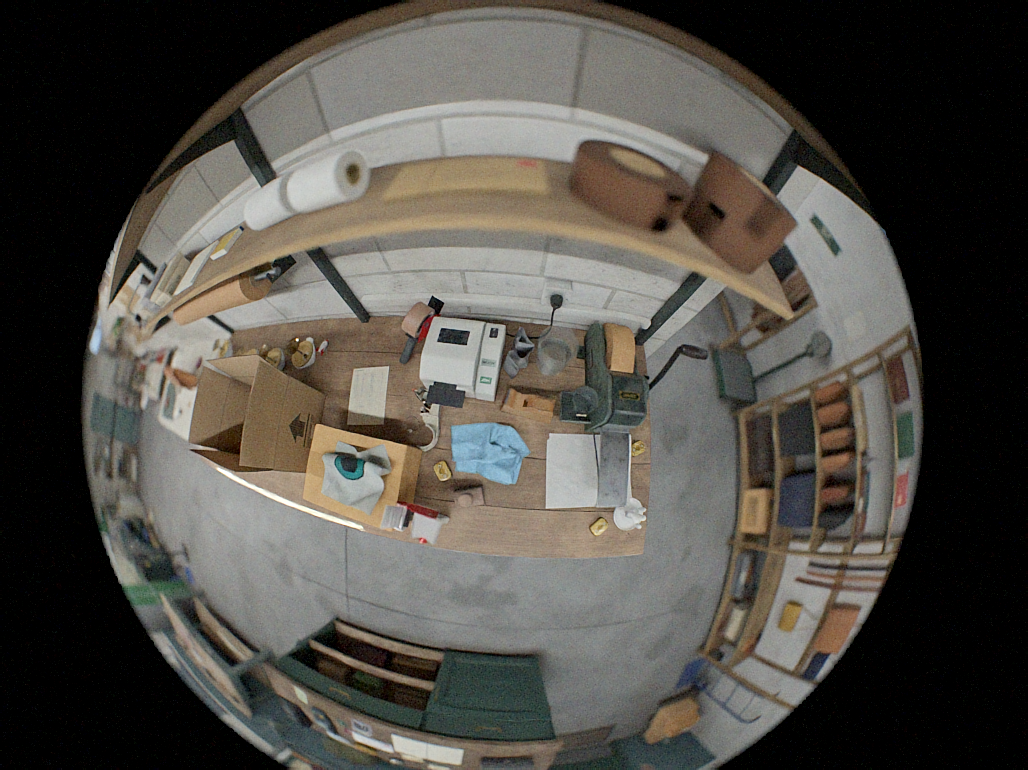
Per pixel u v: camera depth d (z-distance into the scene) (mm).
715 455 1658
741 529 1390
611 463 675
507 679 984
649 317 766
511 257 609
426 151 308
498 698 798
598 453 794
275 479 747
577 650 1292
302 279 655
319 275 651
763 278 252
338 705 437
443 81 157
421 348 878
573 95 178
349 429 804
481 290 757
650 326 771
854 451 484
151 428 1551
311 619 1267
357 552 1467
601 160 191
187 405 887
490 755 375
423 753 346
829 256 516
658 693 1054
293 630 1198
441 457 788
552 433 811
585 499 758
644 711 978
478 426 810
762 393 1649
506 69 138
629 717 971
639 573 1449
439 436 804
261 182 230
